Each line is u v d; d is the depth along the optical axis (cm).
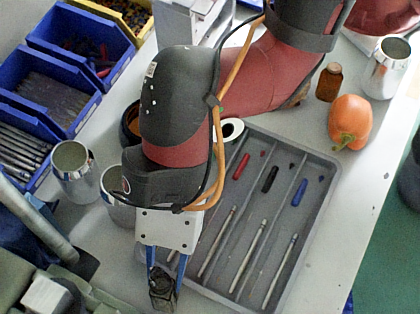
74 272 47.5
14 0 96.1
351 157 91.7
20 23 100.2
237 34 103.4
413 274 160.5
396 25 102.2
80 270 47.8
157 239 68.2
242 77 58.4
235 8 108.9
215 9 92.5
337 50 103.2
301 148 89.2
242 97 58.9
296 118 95.7
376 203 87.4
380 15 102.1
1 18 94.9
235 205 87.0
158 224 66.9
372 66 91.5
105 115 96.3
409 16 103.8
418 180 157.1
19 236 84.5
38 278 36.9
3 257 45.2
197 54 56.3
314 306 79.4
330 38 57.9
